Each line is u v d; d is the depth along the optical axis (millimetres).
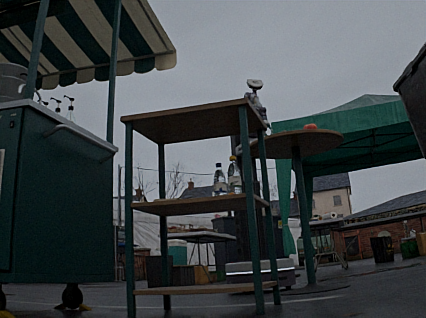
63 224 1792
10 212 1514
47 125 1858
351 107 7216
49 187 1765
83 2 3236
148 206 1873
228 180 1999
